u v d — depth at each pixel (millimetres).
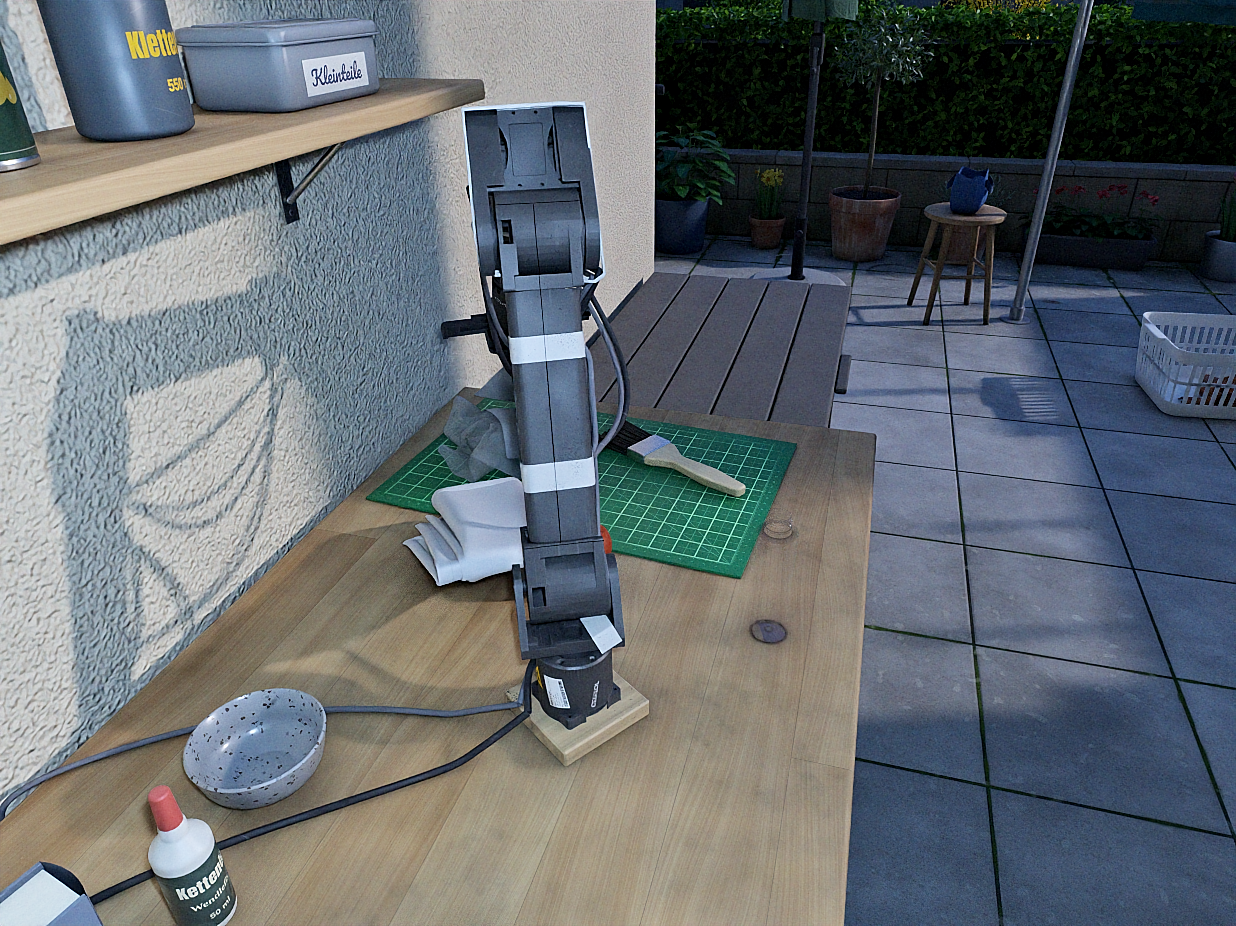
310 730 670
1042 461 2615
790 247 4701
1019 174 4390
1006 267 4324
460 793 640
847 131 4767
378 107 708
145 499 753
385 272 1080
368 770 660
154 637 784
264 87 664
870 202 4247
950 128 4551
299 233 908
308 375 955
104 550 717
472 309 1334
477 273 1335
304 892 572
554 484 627
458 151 1225
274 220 868
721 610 819
